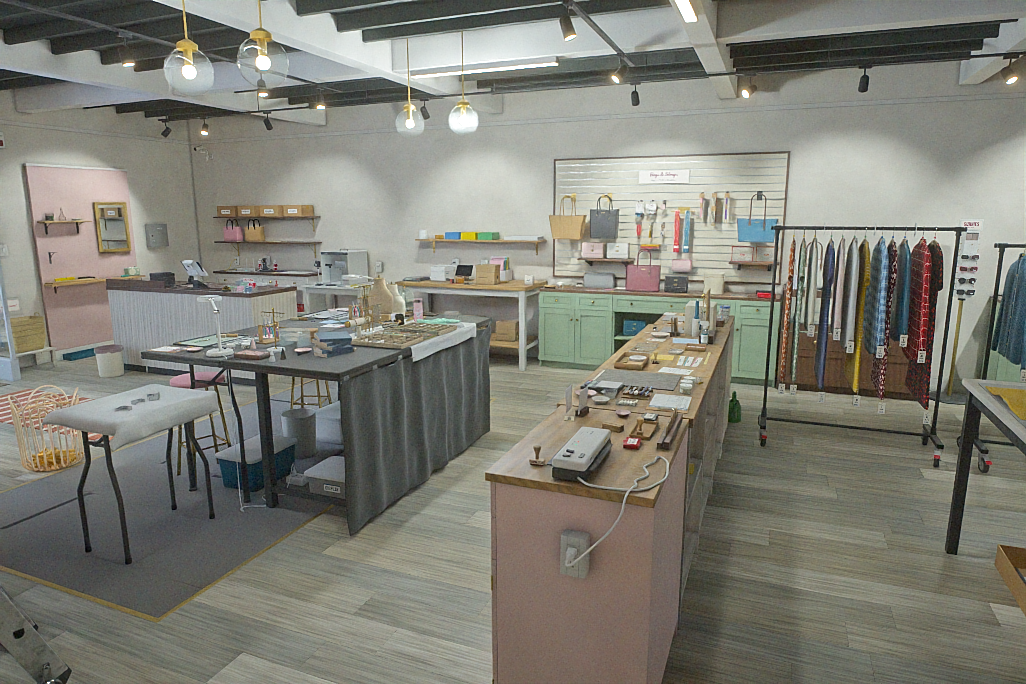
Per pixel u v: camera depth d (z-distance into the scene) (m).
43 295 7.211
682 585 2.688
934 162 5.704
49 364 7.223
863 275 4.219
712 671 2.349
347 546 3.250
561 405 2.568
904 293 4.068
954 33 4.628
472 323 4.489
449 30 4.434
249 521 3.515
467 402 4.514
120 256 8.029
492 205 7.374
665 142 6.539
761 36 4.104
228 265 9.037
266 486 3.647
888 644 2.485
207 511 3.633
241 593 2.844
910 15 3.751
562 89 6.835
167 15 4.029
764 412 4.778
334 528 3.437
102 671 2.349
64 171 7.314
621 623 1.843
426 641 2.524
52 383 6.404
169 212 8.690
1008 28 4.333
